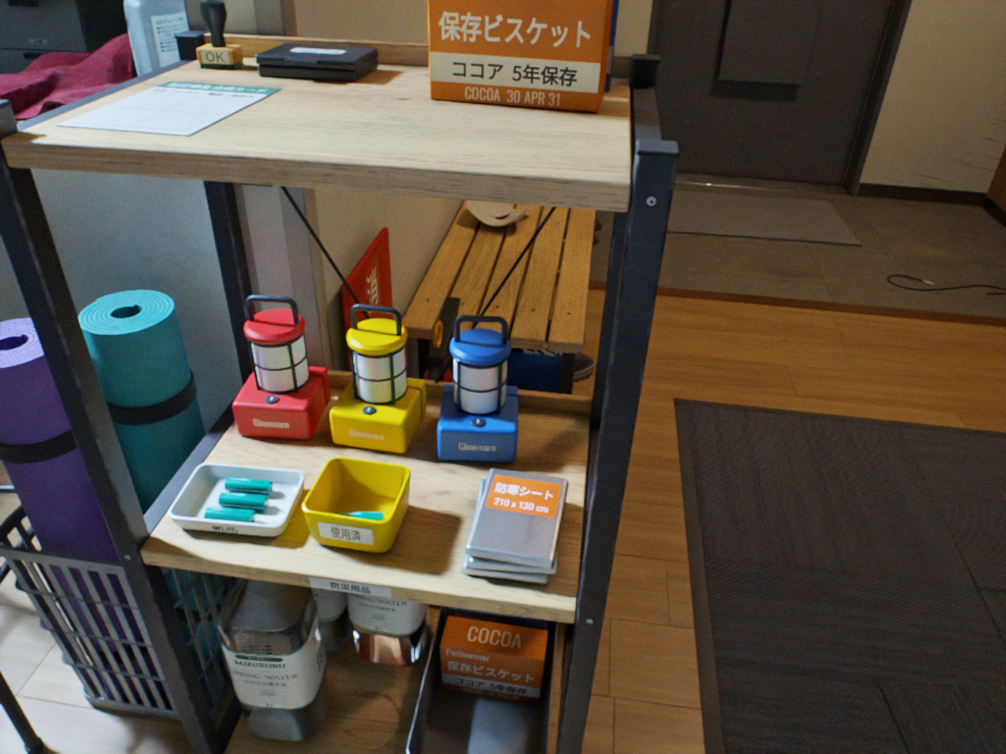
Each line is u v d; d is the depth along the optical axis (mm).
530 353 1767
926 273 2494
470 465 840
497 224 1636
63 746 1058
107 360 860
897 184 3073
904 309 2266
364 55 672
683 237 2698
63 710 1104
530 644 990
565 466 843
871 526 1470
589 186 458
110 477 666
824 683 1172
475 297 1353
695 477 1582
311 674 918
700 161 3257
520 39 572
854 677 1183
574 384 1876
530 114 583
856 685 1170
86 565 891
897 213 2967
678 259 2530
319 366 964
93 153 494
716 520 1475
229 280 881
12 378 788
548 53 573
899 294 2354
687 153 3246
